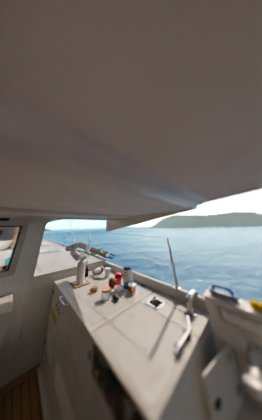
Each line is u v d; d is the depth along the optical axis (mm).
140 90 146
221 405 524
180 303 994
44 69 125
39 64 121
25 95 149
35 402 928
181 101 160
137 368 544
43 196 620
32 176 380
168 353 605
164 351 615
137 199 733
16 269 1310
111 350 625
